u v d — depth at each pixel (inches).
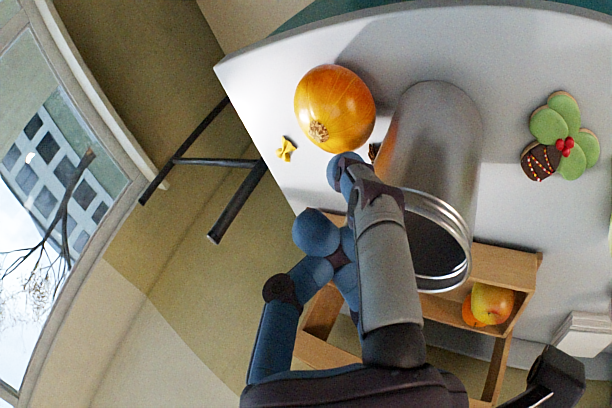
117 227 40.44
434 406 2.03
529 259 10.31
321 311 23.26
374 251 3.20
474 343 19.29
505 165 9.03
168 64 42.74
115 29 32.74
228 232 45.21
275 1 32.71
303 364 26.22
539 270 11.24
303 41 10.40
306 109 9.81
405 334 2.51
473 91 7.96
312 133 10.00
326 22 9.84
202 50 47.98
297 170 17.62
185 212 50.47
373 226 3.41
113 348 38.24
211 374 29.37
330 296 24.23
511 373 16.34
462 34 6.81
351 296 5.41
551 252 9.94
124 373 34.45
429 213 5.57
